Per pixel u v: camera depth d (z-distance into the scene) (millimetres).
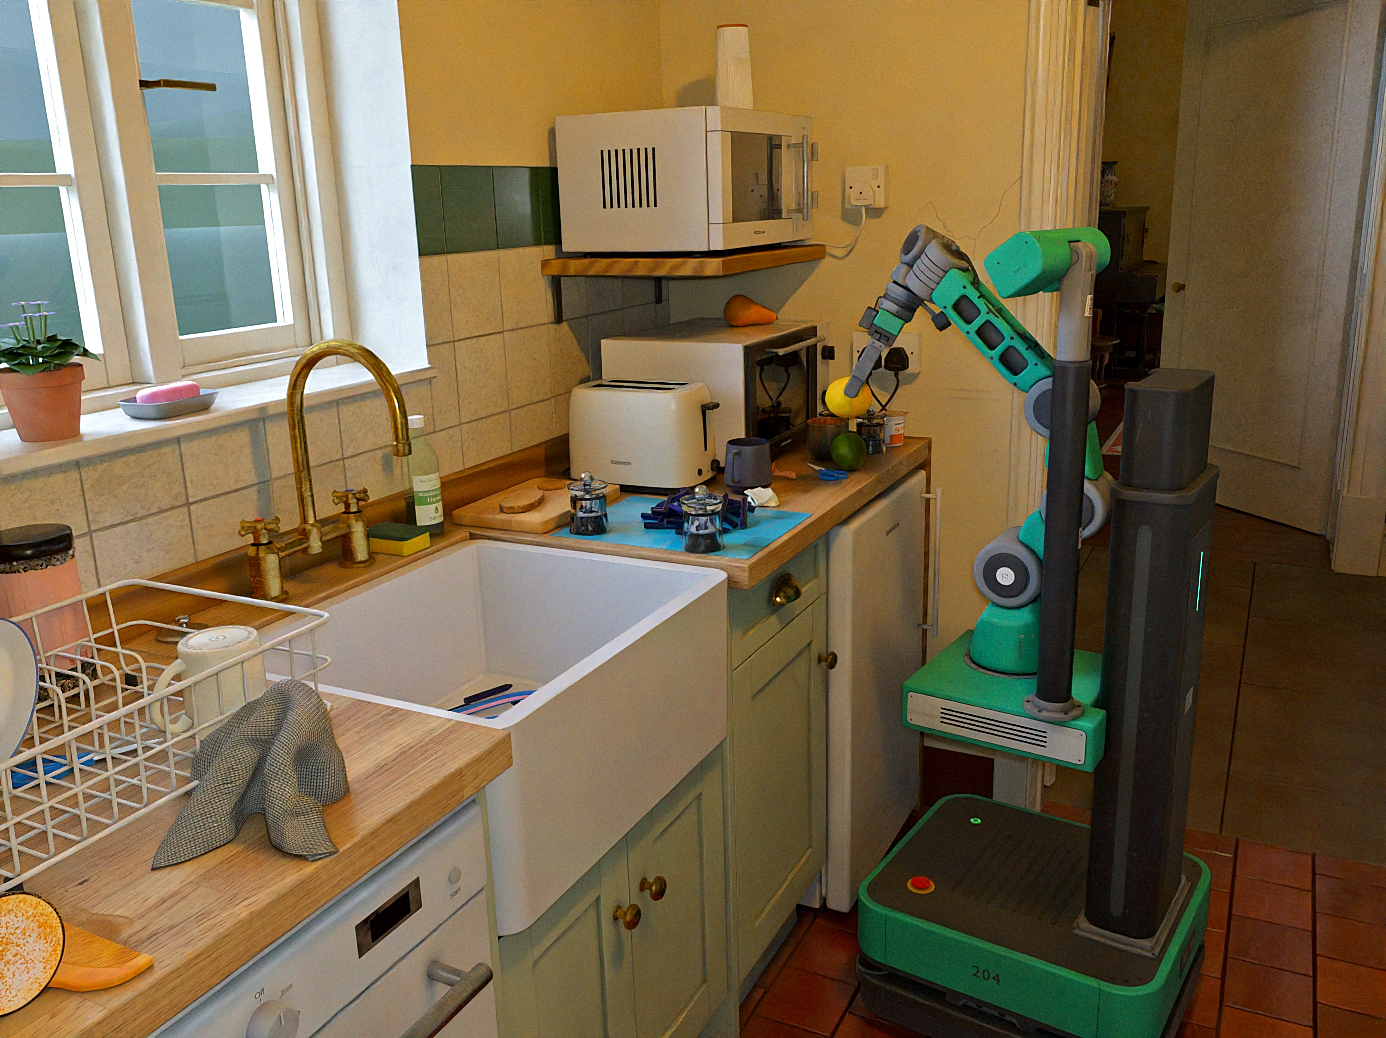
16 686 1064
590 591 1838
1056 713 1774
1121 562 1736
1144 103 9480
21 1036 784
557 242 2355
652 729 1551
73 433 1472
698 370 2260
